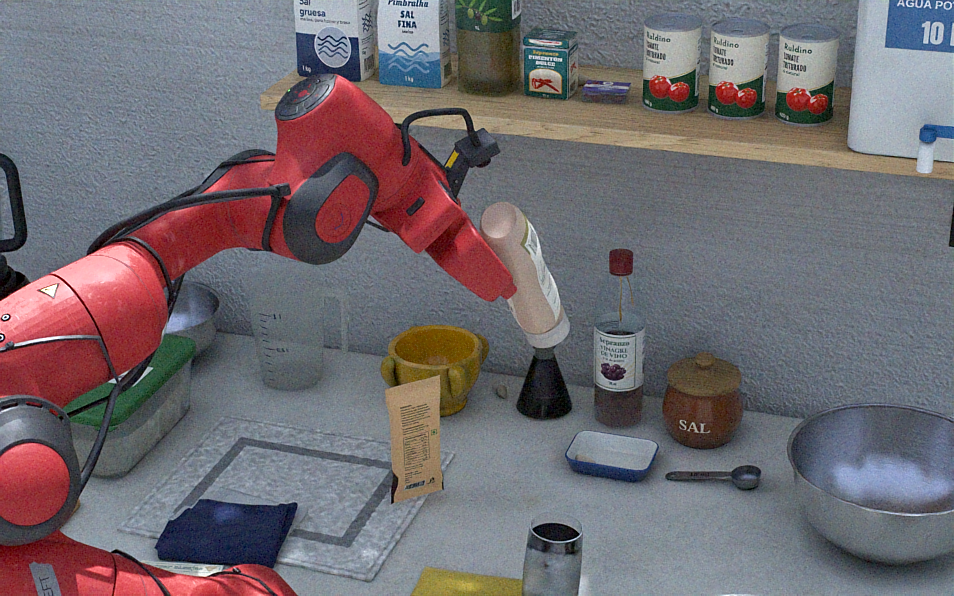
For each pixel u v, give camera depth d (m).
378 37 2.130
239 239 1.622
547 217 2.339
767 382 2.335
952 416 2.263
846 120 2.000
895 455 2.120
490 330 2.452
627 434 2.288
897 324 2.232
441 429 2.309
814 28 1.991
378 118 1.575
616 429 2.301
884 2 1.812
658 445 2.214
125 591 1.409
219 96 2.434
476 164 1.654
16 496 1.300
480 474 2.200
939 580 1.967
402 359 2.295
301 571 2.006
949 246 2.157
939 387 2.251
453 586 1.967
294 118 1.537
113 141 2.532
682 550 2.032
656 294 2.334
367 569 1.999
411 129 2.351
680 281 2.312
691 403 2.215
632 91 2.113
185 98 2.455
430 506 2.131
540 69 2.078
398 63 2.135
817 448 2.096
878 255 2.198
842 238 2.205
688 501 2.132
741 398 2.249
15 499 1.300
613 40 2.193
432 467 2.118
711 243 2.272
